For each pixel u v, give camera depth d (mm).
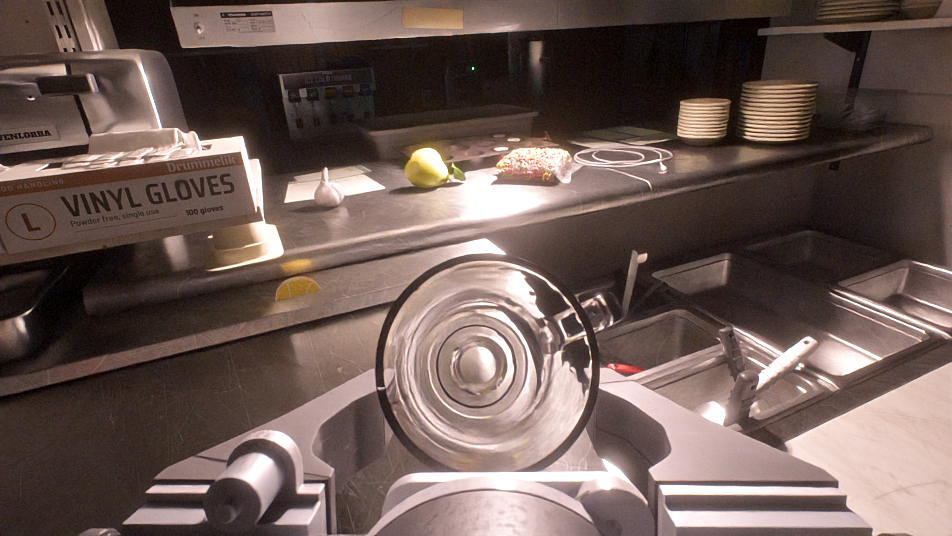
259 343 639
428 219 832
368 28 937
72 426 543
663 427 139
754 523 101
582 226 1275
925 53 1283
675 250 1445
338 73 3033
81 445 532
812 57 1544
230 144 604
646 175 1008
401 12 951
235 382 600
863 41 1398
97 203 518
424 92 3565
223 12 838
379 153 1341
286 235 799
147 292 670
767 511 105
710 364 962
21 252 532
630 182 968
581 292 1237
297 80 2957
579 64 3989
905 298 1309
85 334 619
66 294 865
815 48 1531
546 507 80
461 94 3235
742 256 1376
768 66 1684
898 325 1040
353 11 917
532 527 74
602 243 1322
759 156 1100
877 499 667
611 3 1121
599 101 4173
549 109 3529
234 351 627
